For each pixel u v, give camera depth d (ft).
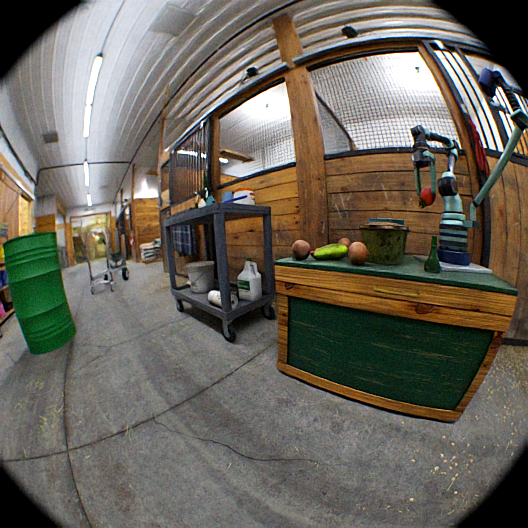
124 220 22.817
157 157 16.595
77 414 1.275
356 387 1.860
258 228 5.721
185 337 3.888
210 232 6.975
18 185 3.965
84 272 15.331
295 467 1.164
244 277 4.259
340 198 3.858
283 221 5.062
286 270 2.265
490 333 0.702
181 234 7.924
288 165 4.518
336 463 1.112
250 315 4.976
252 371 2.809
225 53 4.798
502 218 1.149
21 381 1.049
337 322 1.946
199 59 4.928
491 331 0.694
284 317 2.427
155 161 17.511
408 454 0.861
